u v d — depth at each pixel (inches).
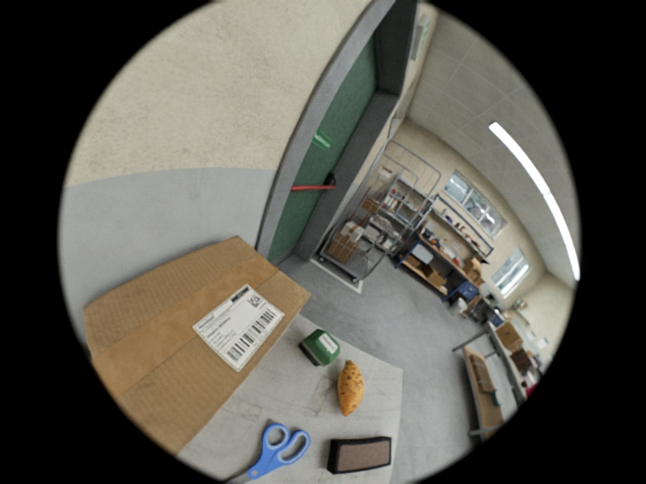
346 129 36.59
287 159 12.10
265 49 3.65
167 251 6.54
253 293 7.57
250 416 4.44
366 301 66.12
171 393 1.97
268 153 10.34
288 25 2.91
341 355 10.64
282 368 8.03
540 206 32.26
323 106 10.54
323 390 7.55
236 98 5.03
